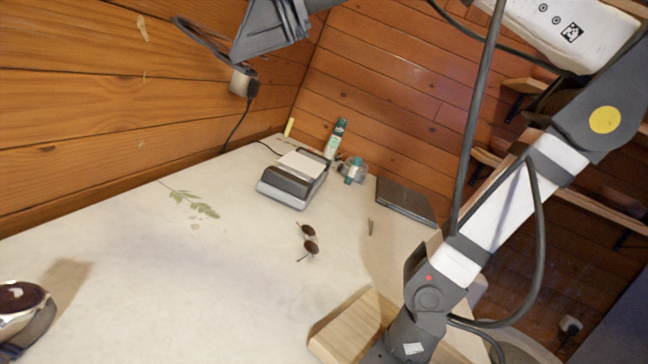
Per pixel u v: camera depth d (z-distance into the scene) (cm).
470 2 37.1
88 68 44.6
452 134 149.9
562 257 154.6
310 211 85.1
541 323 163.8
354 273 66.6
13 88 36.8
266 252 61.1
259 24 38.3
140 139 61.6
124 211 55.4
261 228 68.0
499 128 146.0
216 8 66.1
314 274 60.8
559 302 159.8
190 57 65.1
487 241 40.1
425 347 44.3
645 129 113.4
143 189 63.6
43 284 37.9
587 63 33.6
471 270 40.8
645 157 139.3
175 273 47.5
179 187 69.7
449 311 42.1
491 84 142.4
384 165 158.2
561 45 34.3
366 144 157.3
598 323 159.1
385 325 52.6
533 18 34.2
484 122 146.4
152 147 66.2
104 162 55.3
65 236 45.6
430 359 46.7
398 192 128.1
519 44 137.2
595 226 149.0
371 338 48.6
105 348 34.3
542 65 38.8
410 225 105.9
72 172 49.8
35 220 47.3
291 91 145.2
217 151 97.6
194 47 64.9
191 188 71.3
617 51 32.6
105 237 48.4
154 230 54.1
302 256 64.7
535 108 42.2
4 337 31.5
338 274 64.0
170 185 69.0
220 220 64.6
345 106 155.2
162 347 36.8
